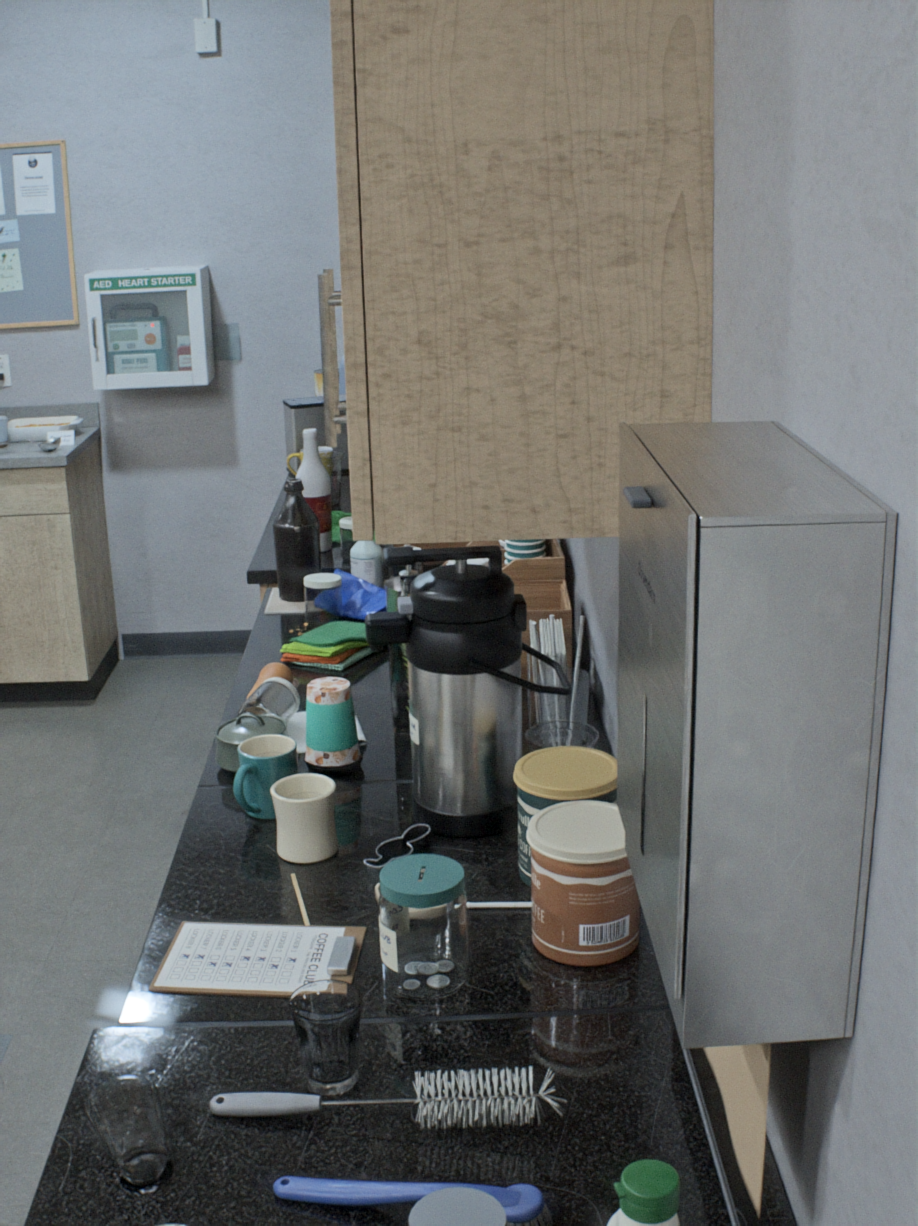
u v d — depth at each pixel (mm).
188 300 4691
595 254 1238
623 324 1258
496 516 1309
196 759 4361
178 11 4569
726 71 1144
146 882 3606
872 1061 834
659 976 1533
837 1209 909
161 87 4644
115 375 4759
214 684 4988
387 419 1278
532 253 1237
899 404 759
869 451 818
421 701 1832
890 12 727
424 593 1791
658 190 1223
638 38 1182
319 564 2881
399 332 1254
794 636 788
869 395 812
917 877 751
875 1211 823
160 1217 1175
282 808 1790
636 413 1283
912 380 736
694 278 1247
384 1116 1312
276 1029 1454
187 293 4684
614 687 2086
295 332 4918
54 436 4665
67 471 4558
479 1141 1273
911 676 757
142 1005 1498
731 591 779
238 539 5140
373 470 1292
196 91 4653
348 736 2054
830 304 883
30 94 4632
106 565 5081
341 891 1737
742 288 1134
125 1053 1412
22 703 4845
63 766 4323
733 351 1180
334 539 3334
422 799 1880
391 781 2047
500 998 1502
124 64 4615
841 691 800
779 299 1014
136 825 3925
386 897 1482
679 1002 879
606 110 1200
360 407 1275
